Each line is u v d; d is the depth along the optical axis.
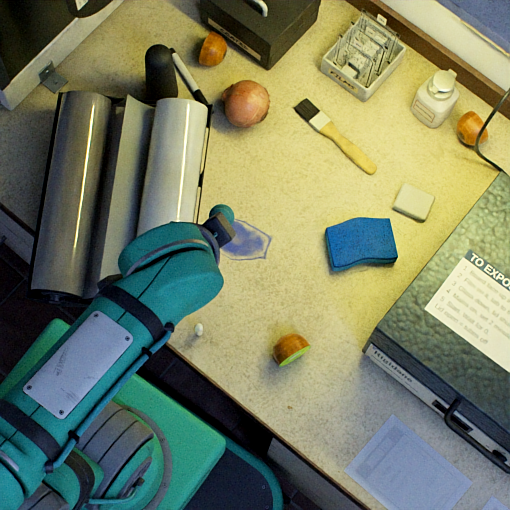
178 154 1.498
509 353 1.370
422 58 1.683
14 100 1.613
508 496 1.464
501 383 1.357
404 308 1.386
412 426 1.494
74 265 1.484
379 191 1.607
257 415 1.493
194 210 1.514
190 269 0.963
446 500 1.460
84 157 1.511
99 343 0.922
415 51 1.687
